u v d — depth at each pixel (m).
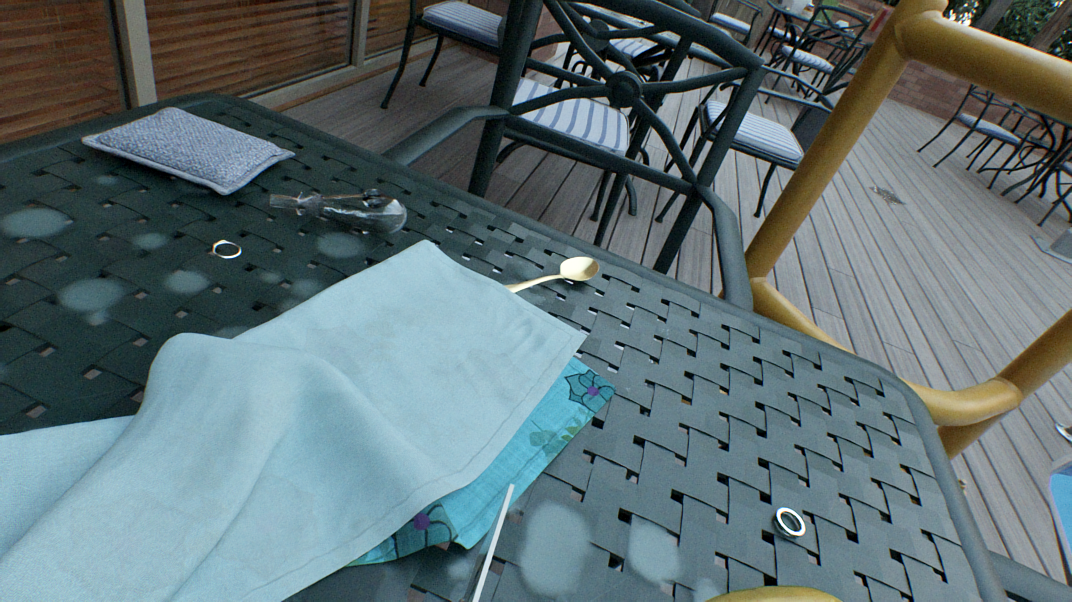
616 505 0.365
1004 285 3.137
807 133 4.024
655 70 1.886
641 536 0.349
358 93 2.624
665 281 0.609
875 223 3.337
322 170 0.587
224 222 0.475
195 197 0.490
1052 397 2.238
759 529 0.383
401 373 0.394
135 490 0.264
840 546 0.390
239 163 0.510
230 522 0.272
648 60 2.241
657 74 1.772
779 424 0.476
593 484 0.372
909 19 1.045
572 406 0.420
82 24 2.359
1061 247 3.968
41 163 0.466
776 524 0.390
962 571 0.405
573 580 0.316
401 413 0.367
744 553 0.363
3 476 0.266
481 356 0.430
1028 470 1.796
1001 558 0.520
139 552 0.245
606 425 0.418
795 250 2.657
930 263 3.067
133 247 0.422
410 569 0.295
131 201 0.461
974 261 3.320
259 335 0.381
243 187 0.522
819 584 0.362
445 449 0.354
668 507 0.375
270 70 2.376
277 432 0.303
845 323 2.233
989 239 3.792
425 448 0.347
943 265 3.104
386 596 0.280
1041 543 1.535
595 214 2.269
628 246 2.201
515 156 2.575
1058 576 1.454
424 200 0.600
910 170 4.762
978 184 5.143
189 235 0.450
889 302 2.501
